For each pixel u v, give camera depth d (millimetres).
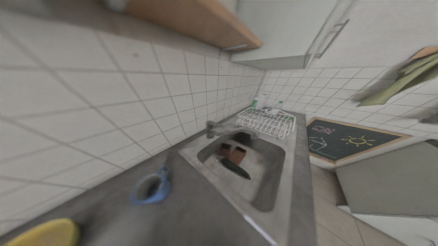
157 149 418
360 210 665
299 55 317
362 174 786
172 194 284
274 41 336
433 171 512
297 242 205
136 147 337
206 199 274
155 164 378
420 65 458
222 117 762
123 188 296
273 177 386
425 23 440
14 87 140
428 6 420
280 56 348
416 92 537
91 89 194
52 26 137
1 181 172
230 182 448
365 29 534
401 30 479
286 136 582
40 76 149
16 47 128
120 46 192
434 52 454
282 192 293
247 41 304
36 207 225
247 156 598
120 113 251
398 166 636
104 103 219
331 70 686
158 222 229
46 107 167
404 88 517
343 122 796
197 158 410
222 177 470
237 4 344
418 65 457
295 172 357
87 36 161
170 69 285
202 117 549
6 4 107
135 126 297
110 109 232
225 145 584
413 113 577
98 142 248
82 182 269
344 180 879
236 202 266
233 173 491
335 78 695
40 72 148
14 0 100
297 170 365
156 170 354
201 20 195
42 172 204
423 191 501
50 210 246
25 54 134
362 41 558
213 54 382
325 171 1108
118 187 299
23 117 156
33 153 182
